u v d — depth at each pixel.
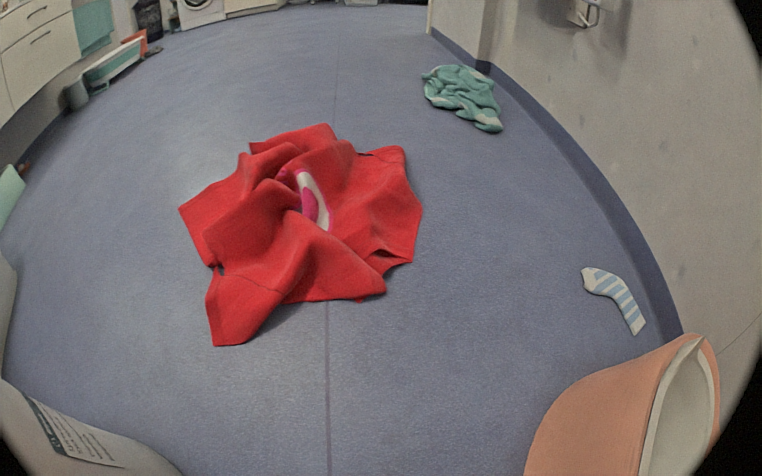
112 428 0.178
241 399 0.257
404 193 0.440
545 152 0.593
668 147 0.255
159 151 0.606
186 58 1.307
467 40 0.946
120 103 0.942
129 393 0.226
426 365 0.293
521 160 0.564
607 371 0.202
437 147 0.585
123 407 0.208
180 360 0.279
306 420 0.247
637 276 0.337
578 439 0.140
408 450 0.221
